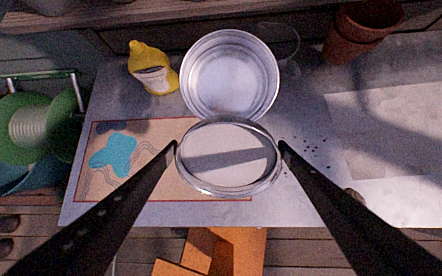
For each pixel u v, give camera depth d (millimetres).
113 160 483
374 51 527
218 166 160
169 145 144
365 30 346
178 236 1136
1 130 753
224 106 177
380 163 419
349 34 376
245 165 157
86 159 492
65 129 761
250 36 149
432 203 382
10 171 1248
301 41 594
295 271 1018
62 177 1290
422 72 490
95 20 325
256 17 489
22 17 339
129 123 519
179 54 594
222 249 968
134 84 568
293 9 467
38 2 296
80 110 819
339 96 488
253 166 157
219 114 177
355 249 62
